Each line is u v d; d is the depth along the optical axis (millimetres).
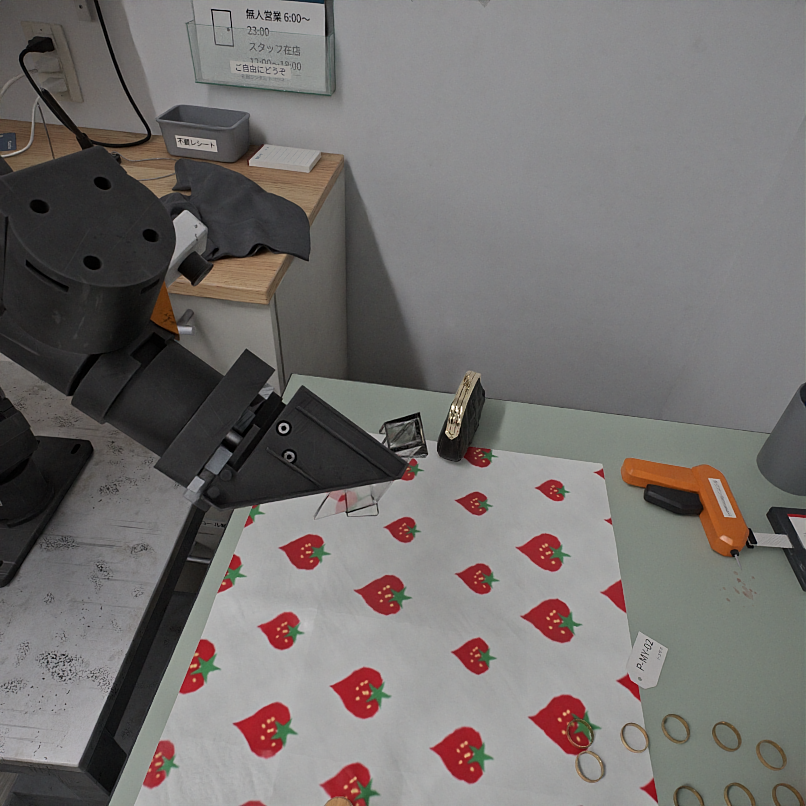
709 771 451
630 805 429
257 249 778
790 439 634
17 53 1038
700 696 492
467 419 636
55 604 548
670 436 722
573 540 598
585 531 608
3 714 477
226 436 295
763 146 989
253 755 440
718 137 988
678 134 993
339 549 575
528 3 896
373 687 481
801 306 894
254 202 871
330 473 305
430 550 581
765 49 898
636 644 519
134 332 274
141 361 301
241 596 530
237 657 493
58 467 655
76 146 1029
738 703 489
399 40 951
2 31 1017
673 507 620
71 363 284
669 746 462
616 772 445
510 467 667
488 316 1284
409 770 438
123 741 888
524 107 994
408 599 540
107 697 492
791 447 635
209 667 486
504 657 505
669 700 488
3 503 578
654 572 578
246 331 787
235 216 850
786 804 437
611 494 648
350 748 447
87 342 259
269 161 1002
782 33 882
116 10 973
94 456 683
